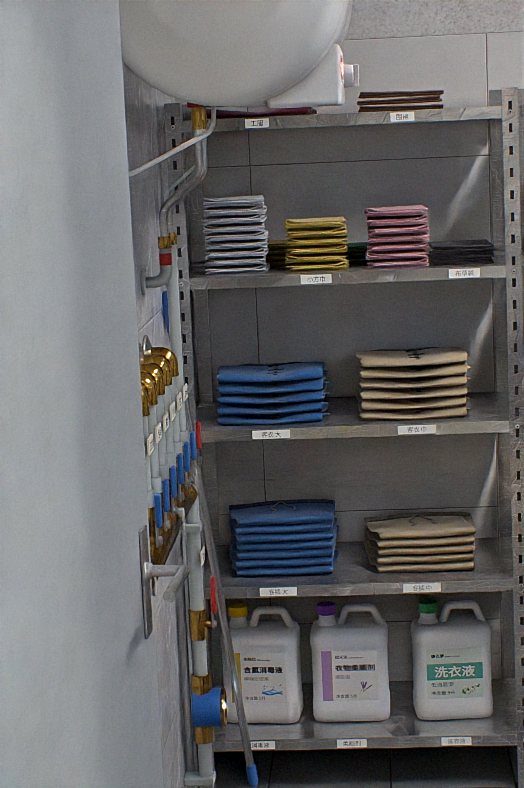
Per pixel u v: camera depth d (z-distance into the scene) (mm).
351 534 4501
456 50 4291
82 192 2010
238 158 4365
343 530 4501
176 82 2949
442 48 4292
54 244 1854
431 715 4232
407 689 4479
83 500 1964
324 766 4353
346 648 4224
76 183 1978
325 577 4159
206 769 4001
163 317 3936
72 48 1978
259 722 4269
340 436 4037
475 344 4403
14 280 1675
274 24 2897
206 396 4463
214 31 2899
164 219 3572
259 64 2924
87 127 2050
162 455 3382
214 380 4458
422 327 4405
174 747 3862
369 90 4319
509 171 3915
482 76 4297
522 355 3979
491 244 4023
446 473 4460
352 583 4095
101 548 2058
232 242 4094
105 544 2083
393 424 4026
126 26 2931
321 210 4373
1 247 1629
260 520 4157
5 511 1614
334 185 4361
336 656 4229
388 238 4024
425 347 4330
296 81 3044
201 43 2905
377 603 4526
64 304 1895
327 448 4469
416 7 4282
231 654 4044
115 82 2240
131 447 2276
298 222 4031
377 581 4102
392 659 4548
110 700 2086
